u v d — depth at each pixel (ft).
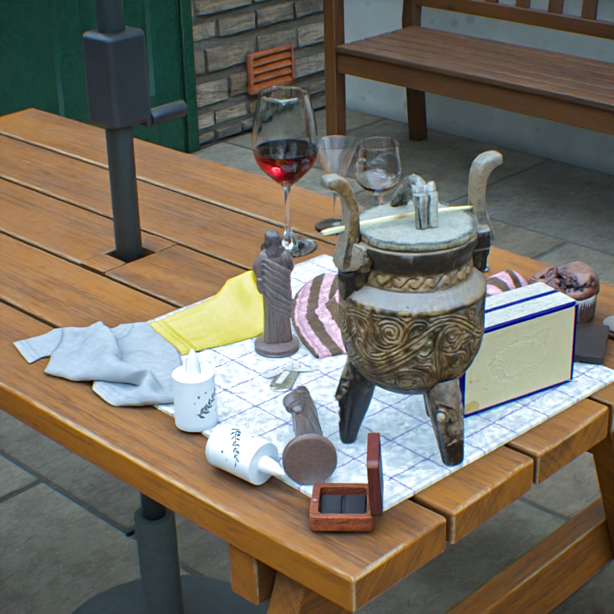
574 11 13.875
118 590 7.486
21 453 9.201
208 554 8.048
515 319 4.529
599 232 12.672
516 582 5.552
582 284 5.166
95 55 5.610
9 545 8.175
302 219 6.405
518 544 8.038
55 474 8.937
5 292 5.713
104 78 5.618
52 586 7.777
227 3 15.048
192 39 14.737
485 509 4.211
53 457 9.142
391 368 4.081
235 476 4.304
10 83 13.253
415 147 15.194
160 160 7.302
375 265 4.011
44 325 5.394
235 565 4.256
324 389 4.800
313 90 16.571
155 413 4.700
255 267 4.939
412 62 13.184
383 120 16.209
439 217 4.128
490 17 13.940
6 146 7.649
